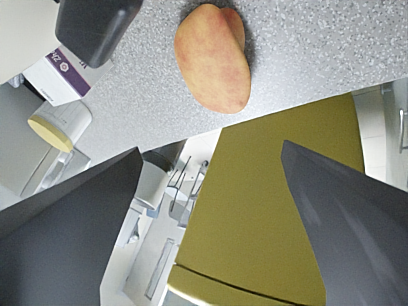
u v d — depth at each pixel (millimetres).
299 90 213
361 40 138
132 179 78
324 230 50
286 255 669
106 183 62
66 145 389
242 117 287
